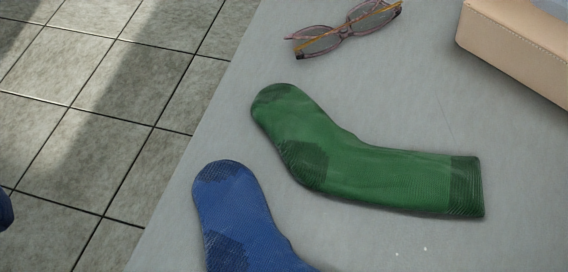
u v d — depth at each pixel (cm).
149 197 149.8
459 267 42.7
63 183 155.8
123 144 161.7
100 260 140.2
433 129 50.6
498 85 52.7
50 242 144.9
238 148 51.8
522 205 45.1
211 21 189.7
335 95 54.3
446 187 45.1
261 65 57.9
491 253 43.0
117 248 141.7
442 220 45.1
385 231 45.1
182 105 168.3
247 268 42.9
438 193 44.7
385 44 57.6
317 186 47.1
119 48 186.6
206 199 46.9
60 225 147.7
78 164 159.2
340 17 60.9
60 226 147.5
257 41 60.1
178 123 164.2
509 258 42.6
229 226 45.3
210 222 45.8
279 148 50.1
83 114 170.5
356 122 52.0
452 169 46.0
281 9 62.8
